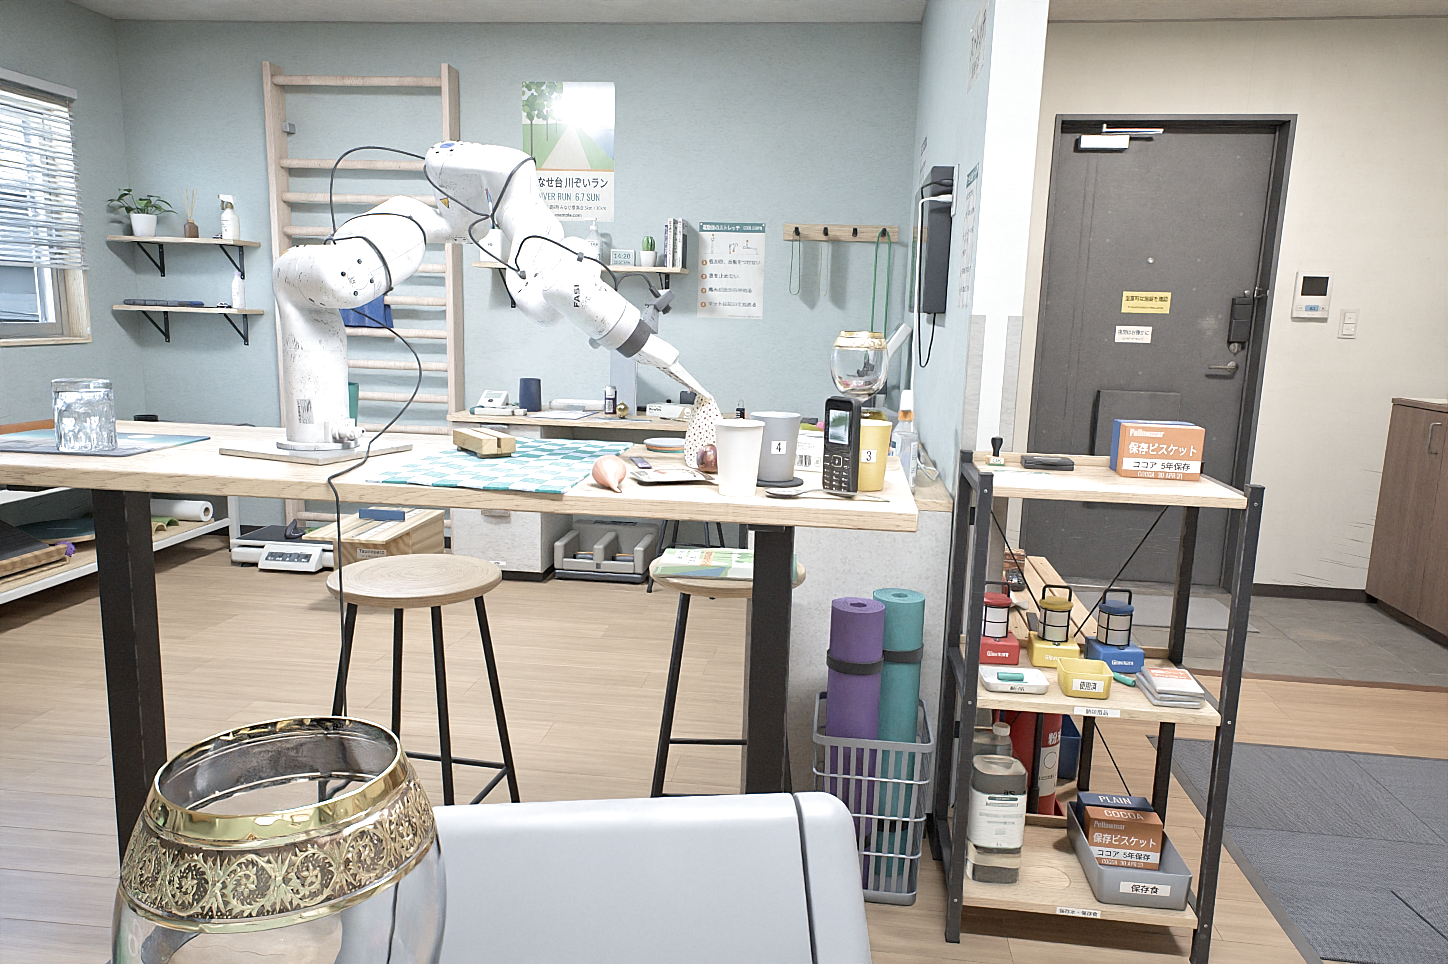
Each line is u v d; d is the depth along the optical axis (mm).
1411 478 4074
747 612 2286
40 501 4357
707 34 4362
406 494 1374
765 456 1437
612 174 4511
